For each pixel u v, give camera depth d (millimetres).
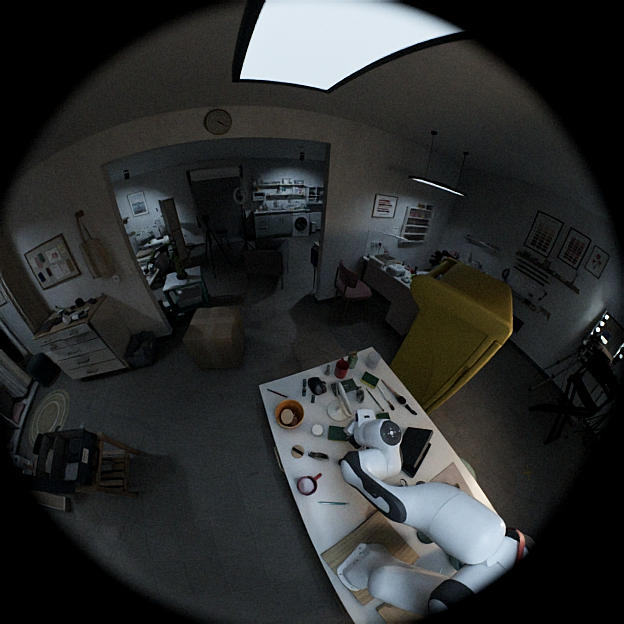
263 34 70
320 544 453
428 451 724
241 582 537
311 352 2189
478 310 819
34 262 871
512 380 1718
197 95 751
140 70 300
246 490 1082
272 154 3929
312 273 3792
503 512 657
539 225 1431
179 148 2098
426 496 223
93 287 1429
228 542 763
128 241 1443
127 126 784
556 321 1461
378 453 420
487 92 353
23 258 763
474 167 1928
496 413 1427
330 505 579
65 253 1069
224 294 3123
